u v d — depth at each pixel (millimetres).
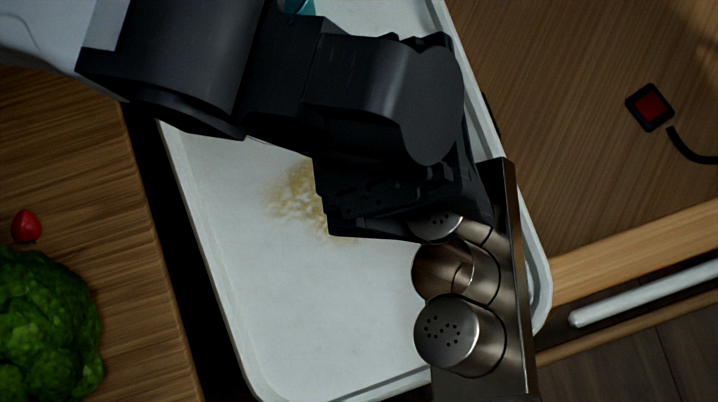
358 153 606
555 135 1231
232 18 566
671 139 1215
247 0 571
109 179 1049
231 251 1035
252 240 1035
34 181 1054
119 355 1023
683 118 1224
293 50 591
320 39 586
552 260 1028
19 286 919
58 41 582
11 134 1062
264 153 1047
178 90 553
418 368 1006
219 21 562
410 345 1011
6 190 1054
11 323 897
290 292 1025
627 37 1242
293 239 1033
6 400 915
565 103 1235
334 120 594
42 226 1046
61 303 931
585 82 1237
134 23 564
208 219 1041
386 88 564
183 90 554
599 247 1027
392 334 1013
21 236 1025
